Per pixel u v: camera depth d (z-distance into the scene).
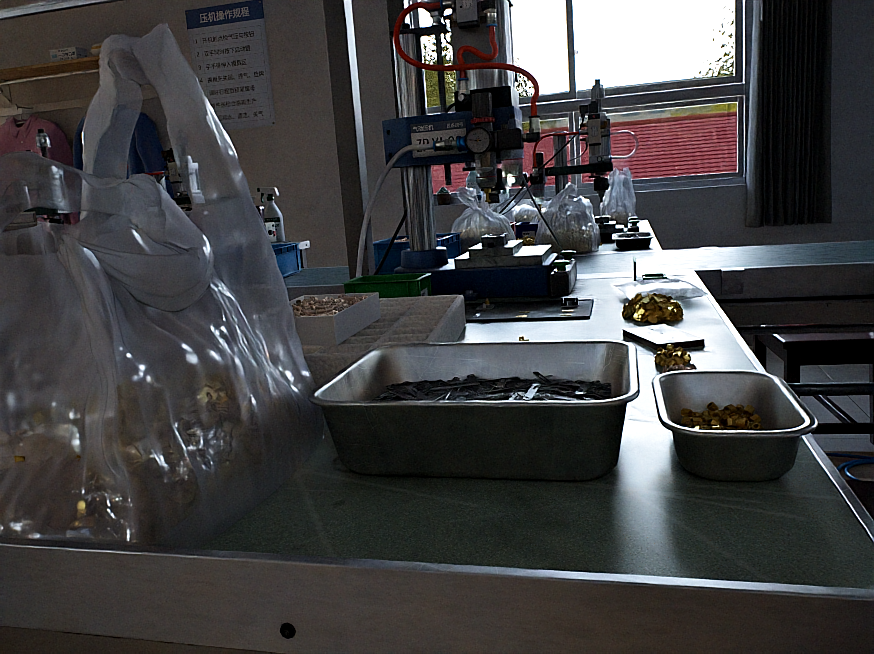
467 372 0.640
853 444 2.424
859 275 1.354
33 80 4.583
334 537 0.430
